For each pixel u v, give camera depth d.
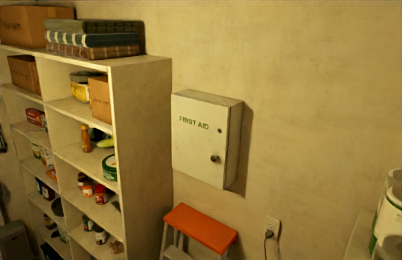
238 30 1.148
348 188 1.043
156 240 1.684
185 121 1.294
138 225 1.515
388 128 0.910
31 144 2.262
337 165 1.045
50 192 2.265
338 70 0.956
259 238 1.379
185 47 1.343
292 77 1.062
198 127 1.254
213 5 1.188
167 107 1.475
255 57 1.134
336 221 1.107
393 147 0.915
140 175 1.433
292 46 1.030
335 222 1.110
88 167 1.562
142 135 1.376
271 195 1.266
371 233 0.847
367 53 0.890
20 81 1.891
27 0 2.056
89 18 1.757
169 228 1.591
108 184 1.411
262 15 1.069
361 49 0.897
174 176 1.656
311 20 0.966
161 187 1.598
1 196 2.151
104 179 1.453
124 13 1.544
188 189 1.610
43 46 1.686
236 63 1.195
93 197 1.823
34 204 2.439
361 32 0.885
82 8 1.775
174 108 1.316
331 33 0.939
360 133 0.966
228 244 1.376
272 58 1.090
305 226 1.200
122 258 1.768
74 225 2.005
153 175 1.516
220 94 1.290
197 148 1.294
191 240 1.723
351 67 0.929
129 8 1.509
